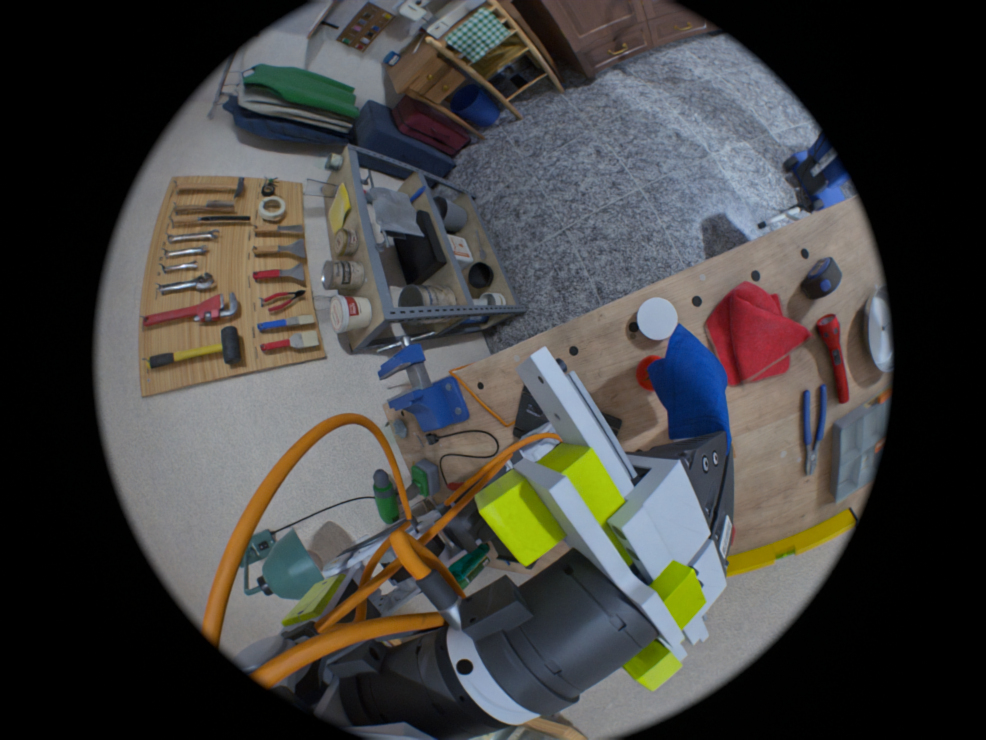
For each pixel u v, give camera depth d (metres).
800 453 0.231
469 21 0.474
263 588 0.226
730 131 0.610
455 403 0.651
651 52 0.633
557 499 0.060
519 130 1.253
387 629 0.053
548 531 0.080
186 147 0.336
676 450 0.086
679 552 0.061
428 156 1.331
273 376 0.648
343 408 0.813
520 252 1.430
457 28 0.509
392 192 0.813
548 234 1.317
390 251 1.215
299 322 0.702
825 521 0.161
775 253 0.234
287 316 0.711
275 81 0.438
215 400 0.474
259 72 0.355
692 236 0.909
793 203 0.531
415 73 0.732
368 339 0.839
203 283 0.452
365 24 0.477
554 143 1.165
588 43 0.611
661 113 0.789
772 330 0.251
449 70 0.785
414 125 1.122
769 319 0.244
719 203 0.786
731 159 0.670
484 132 1.384
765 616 0.138
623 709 0.127
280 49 0.374
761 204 0.651
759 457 0.287
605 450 0.076
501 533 0.077
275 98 0.506
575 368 0.478
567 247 1.274
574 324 0.465
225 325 0.527
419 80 0.788
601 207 1.127
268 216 0.660
